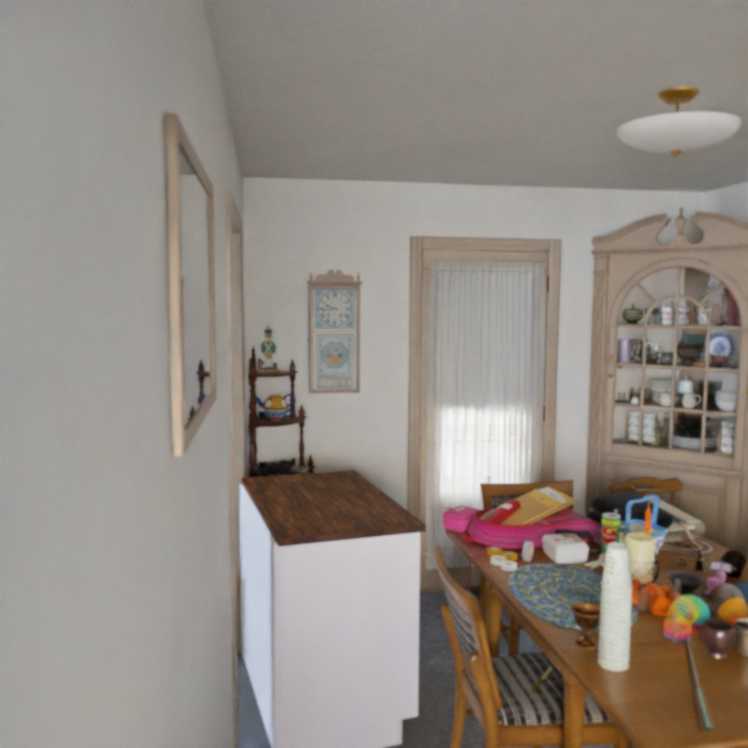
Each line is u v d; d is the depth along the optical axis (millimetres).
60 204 535
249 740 2854
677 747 1608
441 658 3529
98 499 643
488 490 3514
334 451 4189
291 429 4138
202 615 1558
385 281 4134
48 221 506
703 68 2108
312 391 4043
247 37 1891
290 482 3370
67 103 555
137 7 852
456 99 2444
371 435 4213
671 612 2140
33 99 476
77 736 569
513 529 2902
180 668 1190
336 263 4081
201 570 1544
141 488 853
